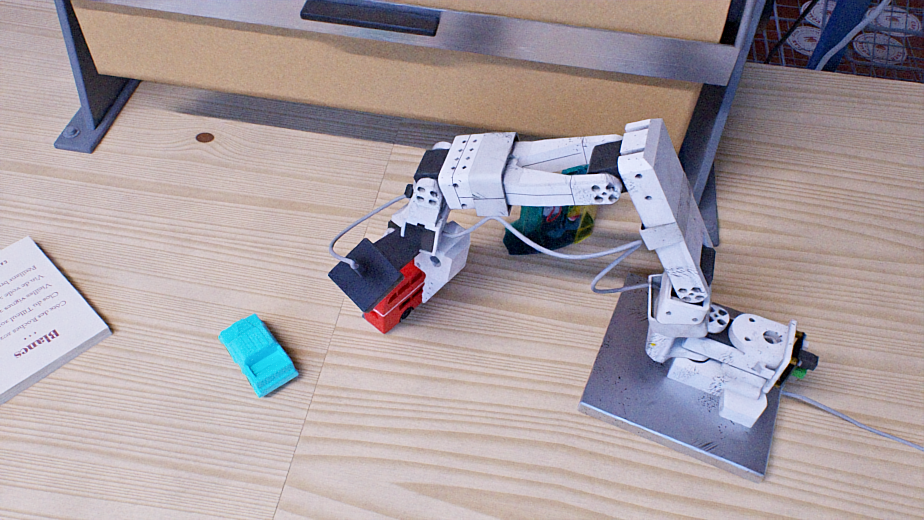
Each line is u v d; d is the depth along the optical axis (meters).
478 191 0.565
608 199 0.538
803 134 0.923
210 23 0.738
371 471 0.636
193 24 0.742
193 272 0.758
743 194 0.856
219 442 0.647
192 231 0.791
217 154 0.863
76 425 0.652
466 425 0.666
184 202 0.816
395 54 0.729
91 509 0.608
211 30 0.744
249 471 0.632
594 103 0.734
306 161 0.862
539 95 0.738
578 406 0.672
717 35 0.663
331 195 0.831
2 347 0.683
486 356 0.710
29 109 0.897
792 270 0.789
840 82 0.989
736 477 0.646
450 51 0.717
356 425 0.662
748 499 0.634
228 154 0.864
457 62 0.725
